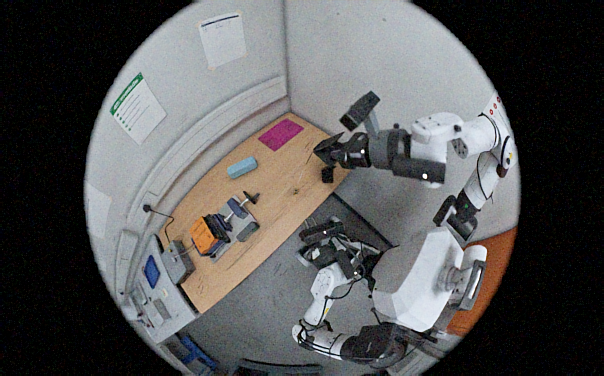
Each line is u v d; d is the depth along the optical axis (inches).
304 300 45.37
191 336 25.50
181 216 25.54
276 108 34.21
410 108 14.22
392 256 12.61
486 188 3.45
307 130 35.08
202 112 18.92
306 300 45.36
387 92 15.34
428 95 9.92
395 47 7.57
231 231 23.95
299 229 57.54
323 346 7.47
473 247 3.02
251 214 26.30
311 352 31.86
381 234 52.22
